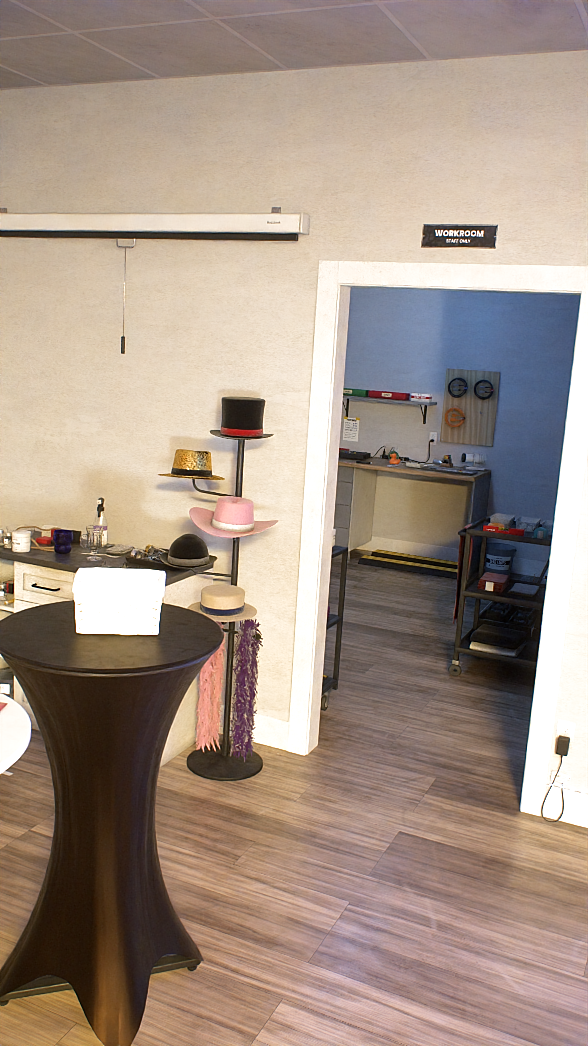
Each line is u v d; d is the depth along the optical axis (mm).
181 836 3487
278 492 4111
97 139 4228
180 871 3259
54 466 4611
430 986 2748
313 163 3817
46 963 2489
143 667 2201
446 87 3550
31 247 4471
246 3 3077
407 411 8271
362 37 3343
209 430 4211
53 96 4292
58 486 4620
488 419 7959
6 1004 2566
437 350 8075
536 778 3793
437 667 5535
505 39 3270
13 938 2847
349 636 6023
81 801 2417
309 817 3686
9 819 3532
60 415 4549
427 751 4363
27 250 4484
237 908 3067
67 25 3413
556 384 7699
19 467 4706
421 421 8231
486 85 3488
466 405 8021
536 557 7984
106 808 2417
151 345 4272
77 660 2218
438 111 3576
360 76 3682
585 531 3581
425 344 8112
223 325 4102
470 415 8019
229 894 3142
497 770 4209
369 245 3770
